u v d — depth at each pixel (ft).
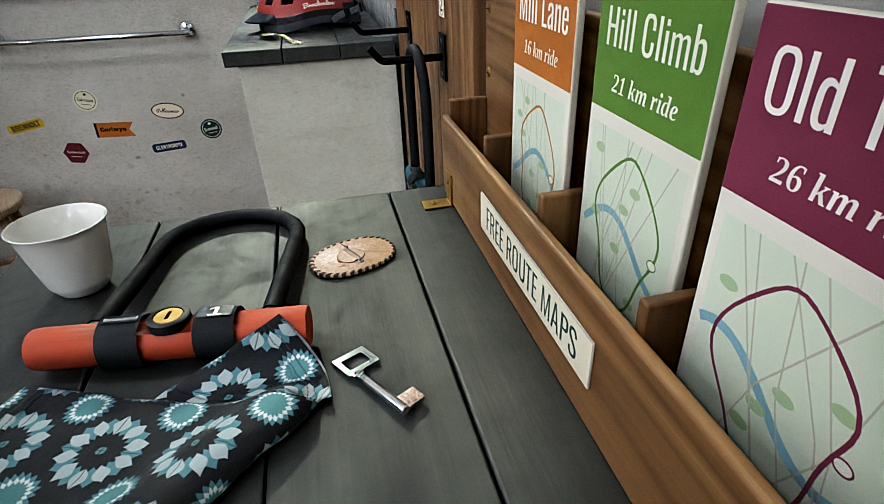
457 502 0.889
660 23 0.776
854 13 0.474
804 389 0.589
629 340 0.799
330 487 0.919
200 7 6.008
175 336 1.143
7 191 5.899
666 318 0.804
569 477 0.923
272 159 4.039
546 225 1.148
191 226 1.679
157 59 6.152
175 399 1.095
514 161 1.436
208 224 1.716
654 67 0.805
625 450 0.861
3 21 5.635
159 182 6.822
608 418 0.905
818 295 0.553
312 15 4.161
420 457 0.967
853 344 0.523
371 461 0.963
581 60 1.128
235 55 3.600
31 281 1.510
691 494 0.698
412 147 2.763
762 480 0.588
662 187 0.831
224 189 7.069
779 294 0.603
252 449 0.932
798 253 0.570
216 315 1.151
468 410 1.086
